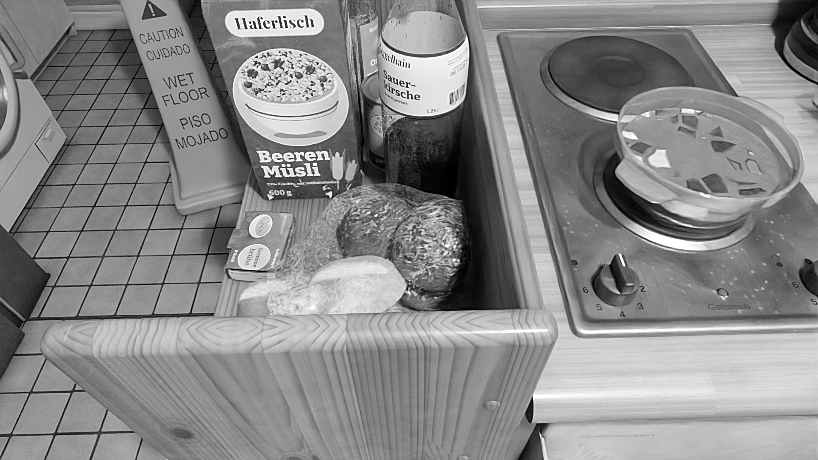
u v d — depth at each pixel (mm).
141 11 1288
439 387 339
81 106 2082
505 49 732
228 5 458
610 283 455
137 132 1974
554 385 419
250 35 481
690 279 480
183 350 294
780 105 655
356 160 605
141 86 2168
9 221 1638
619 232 518
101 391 331
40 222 1683
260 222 599
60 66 2272
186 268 1559
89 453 1215
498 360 310
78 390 1316
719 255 498
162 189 1776
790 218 528
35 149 1762
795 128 625
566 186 560
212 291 1505
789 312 457
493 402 358
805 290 472
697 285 476
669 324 447
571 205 542
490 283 435
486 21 768
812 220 526
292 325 298
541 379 422
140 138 1951
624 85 666
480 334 295
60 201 1743
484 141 449
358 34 755
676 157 507
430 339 294
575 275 484
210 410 359
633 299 462
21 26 2059
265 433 397
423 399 354
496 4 753
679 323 448
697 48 731
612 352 437
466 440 421
